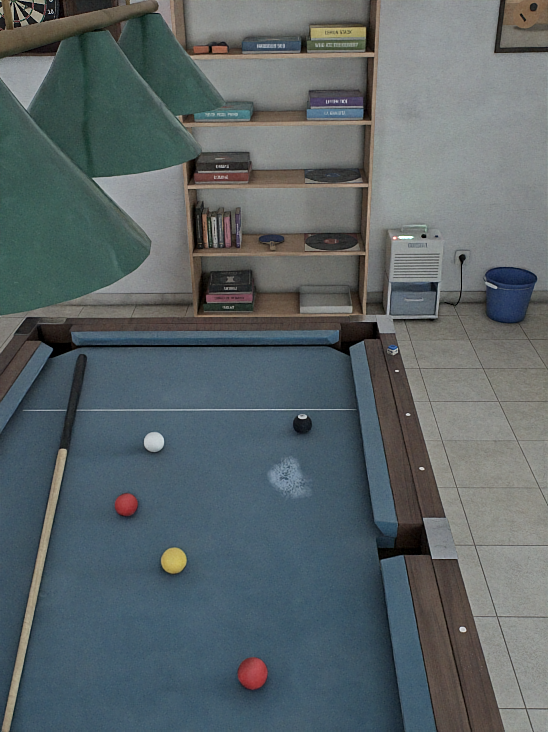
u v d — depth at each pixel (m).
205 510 1.602
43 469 1.745
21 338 2.283
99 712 1.169
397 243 4.040
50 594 1.393
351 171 4.032
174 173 4.160
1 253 0.591
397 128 4.011
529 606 2.360
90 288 0.621
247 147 4.068
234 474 1.715
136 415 1.951
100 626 1.323
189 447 1.816
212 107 1.427
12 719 1.160
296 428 1.837
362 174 3.991
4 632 1.314
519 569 2.505
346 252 4.009
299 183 3.845
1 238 0.593
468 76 3.873
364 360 2.120
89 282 0.622
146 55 1.382
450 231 4.288
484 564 2.529
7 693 1.203
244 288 4.186
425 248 4.050
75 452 1.805
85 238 0.634
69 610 1.357
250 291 4.196
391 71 3.870
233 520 1.572
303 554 1.477
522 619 2.314
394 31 3.776
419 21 3.751
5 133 0.615
